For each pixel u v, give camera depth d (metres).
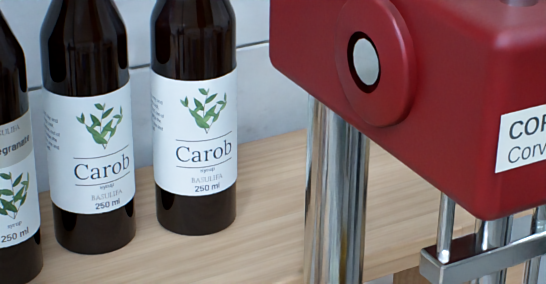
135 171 0.813
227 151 0.728
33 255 0.683
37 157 0.794
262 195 0.794
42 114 0.782
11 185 0.650
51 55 0.658
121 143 0.695
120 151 0.696
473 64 0.411
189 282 0.699
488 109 0.411
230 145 0.729
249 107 0.877
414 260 0.764
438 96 0.433
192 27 0.678
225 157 0.728
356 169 0.555
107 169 0.693
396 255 0.753
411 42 0.439
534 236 0.477
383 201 0.796
